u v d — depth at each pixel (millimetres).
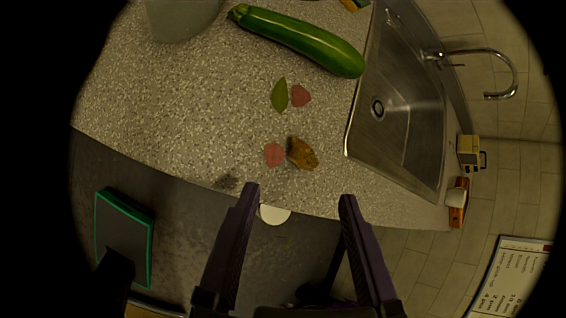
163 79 129
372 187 327
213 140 175
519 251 406
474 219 782
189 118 156
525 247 377
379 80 606
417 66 499
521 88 308
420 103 685
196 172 166
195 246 895
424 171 633
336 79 266
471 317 463
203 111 165
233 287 68
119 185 572
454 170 756
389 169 353
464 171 932
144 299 551
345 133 278
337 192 278
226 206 1025
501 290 393
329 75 257
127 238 451
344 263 1450
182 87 146
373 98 583
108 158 507
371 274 83
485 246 648
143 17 79
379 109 600
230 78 178
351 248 110
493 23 192
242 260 90
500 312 306
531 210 420
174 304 716
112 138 95
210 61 160
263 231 1173
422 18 366
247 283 1097
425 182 616
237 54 178
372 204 331
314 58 214
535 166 444
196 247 898
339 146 275
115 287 215
